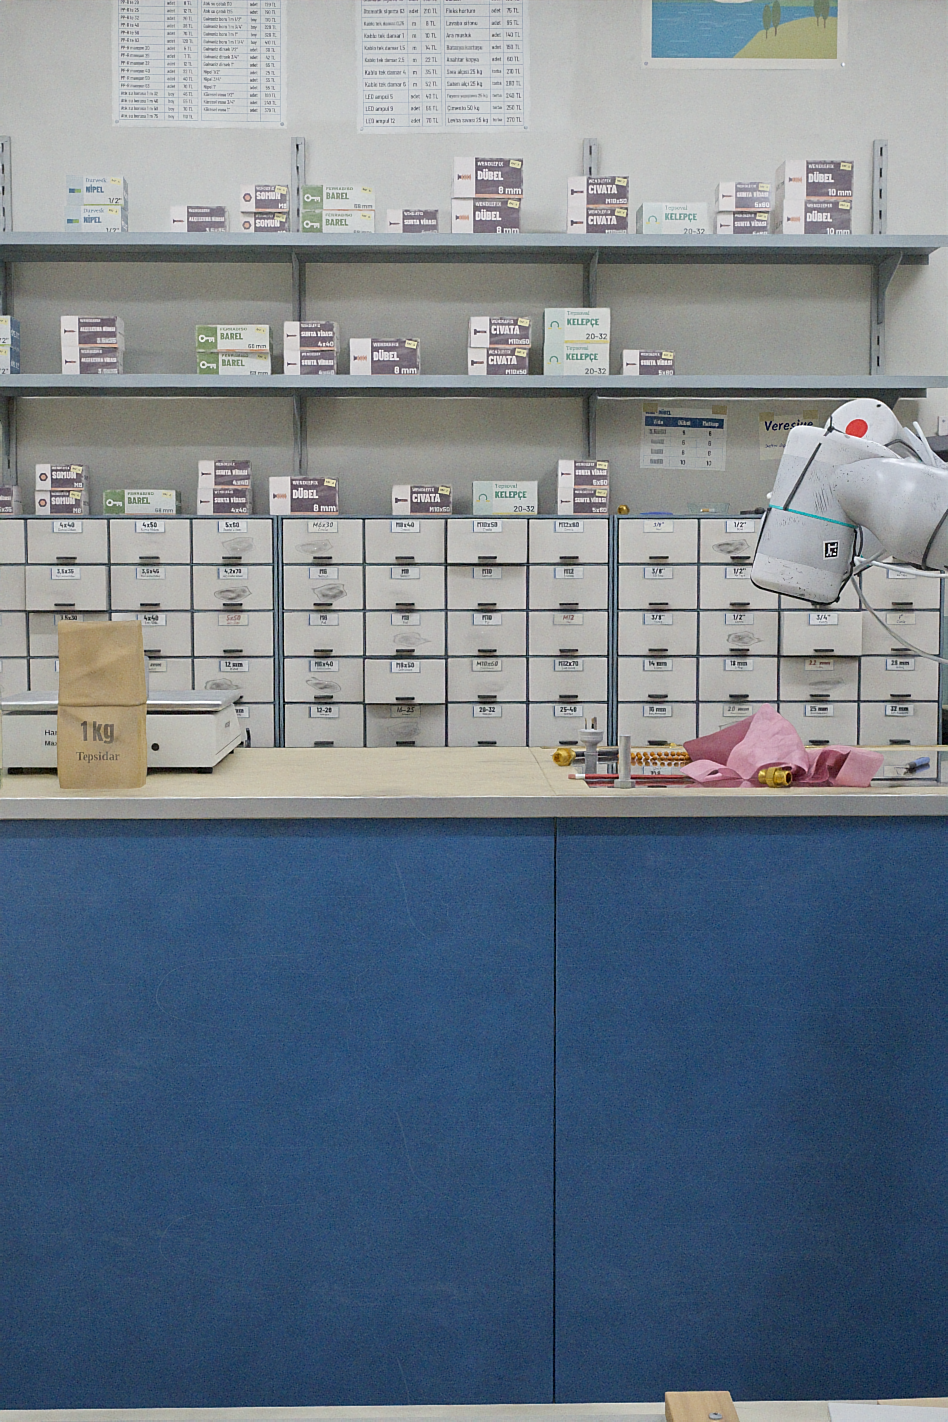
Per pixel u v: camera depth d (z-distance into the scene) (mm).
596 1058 2363
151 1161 2360
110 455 4401
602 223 4182
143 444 4401
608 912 2349
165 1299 2374
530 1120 2368
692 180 4384
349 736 4246
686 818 2342
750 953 2358
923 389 4407
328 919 2341
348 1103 2360
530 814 2323
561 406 4418
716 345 4415
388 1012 2352
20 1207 2360
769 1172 2380
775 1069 2370
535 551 4223
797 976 2361
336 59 4343
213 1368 2383
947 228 4407
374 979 2349
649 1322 2392
